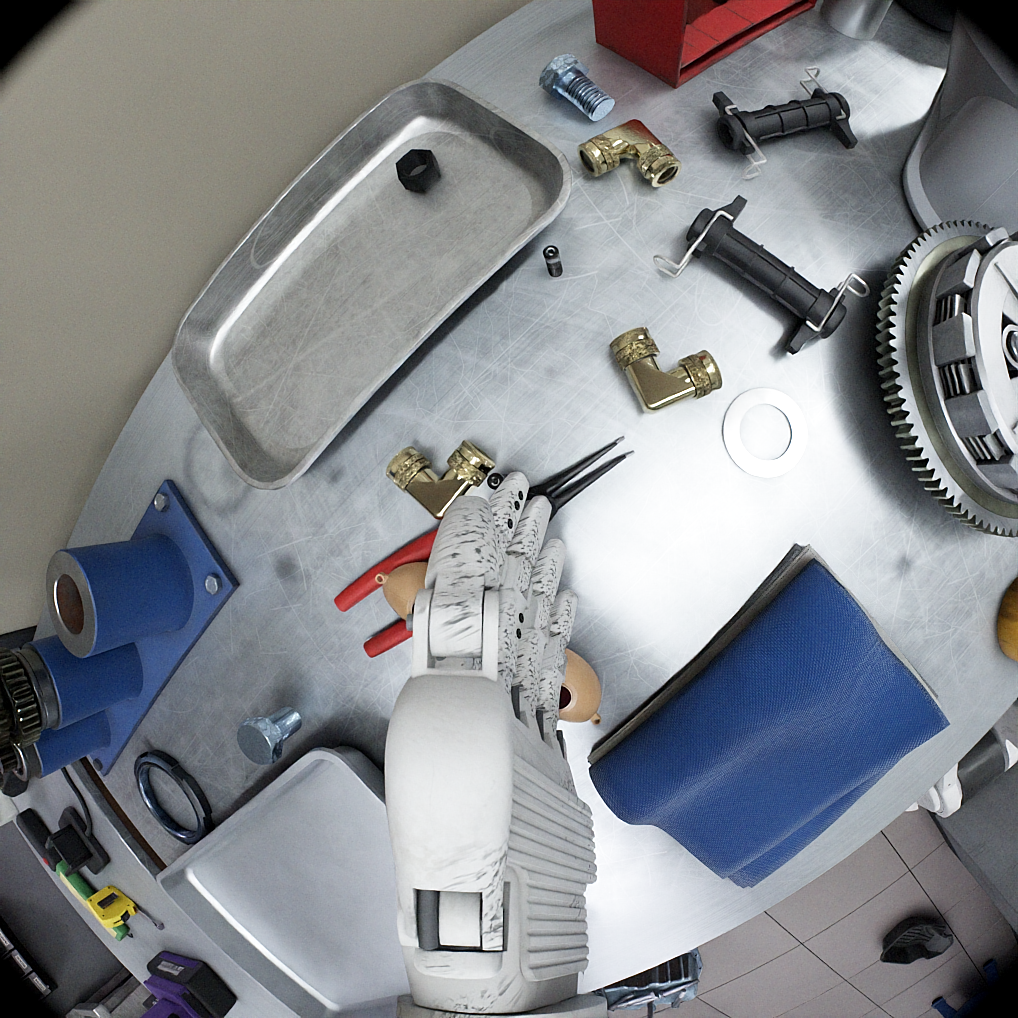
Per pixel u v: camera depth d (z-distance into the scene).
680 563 0.244
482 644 0.084
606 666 0.255
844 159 0.206
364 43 0.212
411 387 0.266
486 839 0.060
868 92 0.194
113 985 0.999
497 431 0.258
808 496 0.229
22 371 0.212
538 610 0.185
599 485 0.250
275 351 0.267
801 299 0.206
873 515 0.222
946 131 0.155
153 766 0.323
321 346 0.261
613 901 0.264
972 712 0.211
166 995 0.308
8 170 0.117
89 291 0.219
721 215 0.212
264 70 0.187
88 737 0.313
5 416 0.220
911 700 0.201
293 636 0.292
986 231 0.157
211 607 0.295
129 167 0.178
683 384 0.220
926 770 0.219
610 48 0.224
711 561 0.241
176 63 0.145
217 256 0.286
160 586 0.270
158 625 0.273
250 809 0.272
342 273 0.256
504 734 0.066
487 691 0.071
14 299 0.174
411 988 0.077
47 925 0.995
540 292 0.249
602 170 0.226
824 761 0.219
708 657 0.236
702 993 1.161
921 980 0.971
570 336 0.247
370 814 0.291
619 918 0.264
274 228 0.246
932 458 0.178
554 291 0.247
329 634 0.286
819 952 1.070
